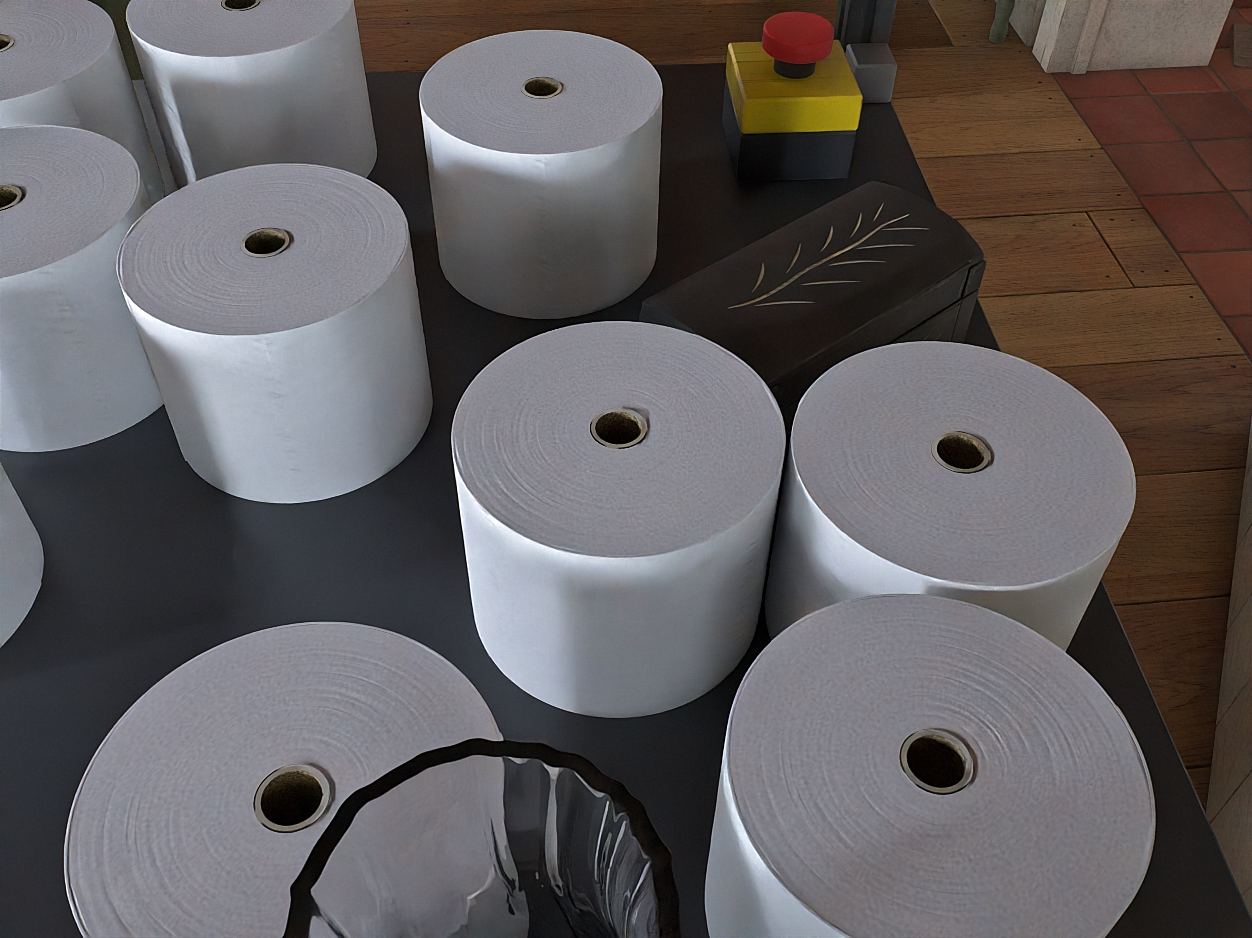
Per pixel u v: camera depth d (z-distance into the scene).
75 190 0.531
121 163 0.546
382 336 0.502
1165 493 1.552
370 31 2.371
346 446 0.523
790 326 0.511
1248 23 2.438
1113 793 0.336
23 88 0.590
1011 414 0.440
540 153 0.555
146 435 0.565
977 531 0.401
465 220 0.596
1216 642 1.393
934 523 0.404
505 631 0.450
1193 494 1.551
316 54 0.635
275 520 0.530
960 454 0.438
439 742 0.345
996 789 0.337
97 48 0.617
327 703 0.354
